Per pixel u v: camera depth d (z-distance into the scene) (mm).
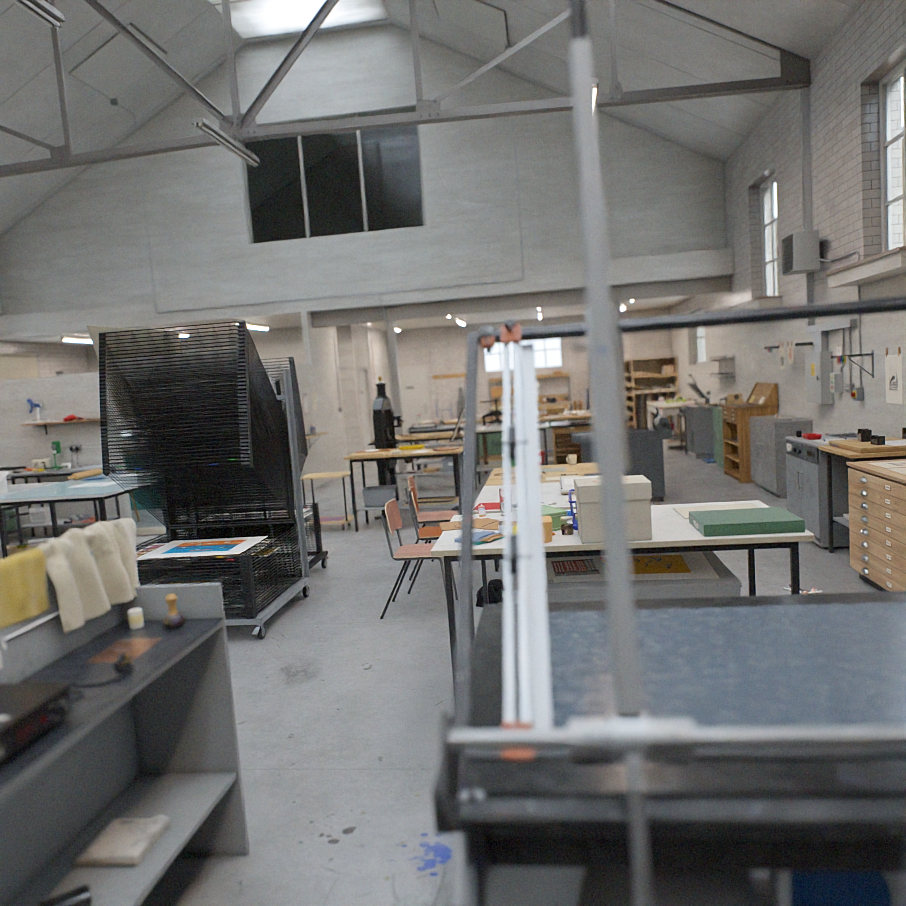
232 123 8941
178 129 13108
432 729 3620
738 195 11245
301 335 15729
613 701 1799
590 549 3350
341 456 14280
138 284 13510
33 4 5347
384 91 12582
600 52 10093
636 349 18166
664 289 12141
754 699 1755
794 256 7875
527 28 10362
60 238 13608
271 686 4295
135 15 10752
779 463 8735
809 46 7810
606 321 1335
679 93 8261
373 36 12508
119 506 9848
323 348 13543
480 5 10230
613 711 1747
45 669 2254
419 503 8638
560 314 17638
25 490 7538
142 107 12742
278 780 3251
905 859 1408
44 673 2220
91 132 12565
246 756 3488
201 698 2695
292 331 15745
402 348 18907
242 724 3829
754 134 10243
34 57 10382
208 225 13224
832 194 7660
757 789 1391
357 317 12844
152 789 2631
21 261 13755
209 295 13361
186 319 12995
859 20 6797
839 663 1921
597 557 3966
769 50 8218
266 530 6013
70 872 2196
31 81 10754
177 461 5592
